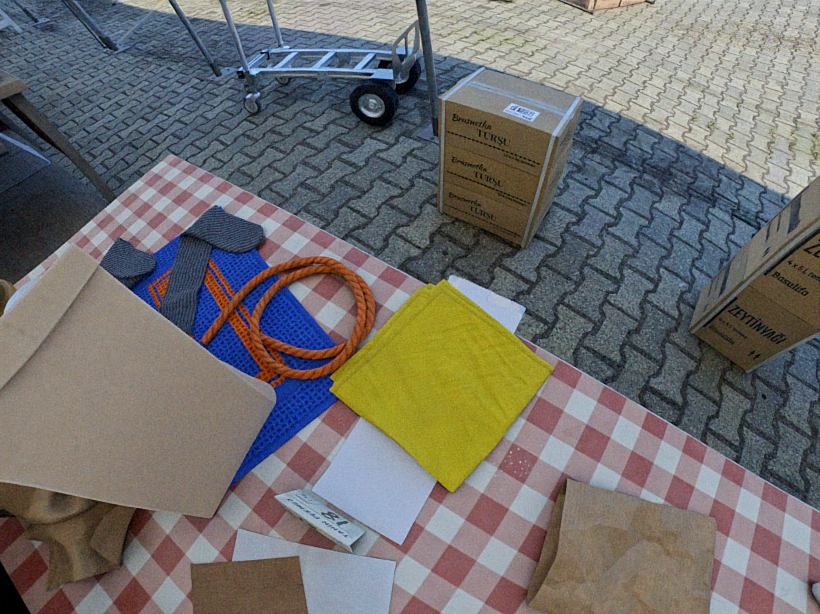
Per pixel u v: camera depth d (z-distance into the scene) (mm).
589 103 2045
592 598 305
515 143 1106
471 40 2509
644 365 1222
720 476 368
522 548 349
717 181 1724
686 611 294
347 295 498
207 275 517
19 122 2299
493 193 1330
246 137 1919
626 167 1735
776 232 886
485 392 425
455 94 1118
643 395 1175
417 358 447
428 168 1710
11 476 181
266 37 2749
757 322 1026
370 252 1472
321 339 464
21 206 1501
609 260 1441
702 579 311
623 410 415
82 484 212
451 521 366
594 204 1595
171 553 342
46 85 2615
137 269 508
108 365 228
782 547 326
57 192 1540
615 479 378
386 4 3048
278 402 426
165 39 2998
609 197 1620
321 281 510
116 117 2234
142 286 513
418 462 384
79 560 301
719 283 1176
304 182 1691
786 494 351
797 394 1136
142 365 250
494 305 482
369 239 1504
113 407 231
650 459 385
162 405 269
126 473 242
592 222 1540
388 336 463
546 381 436
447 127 1192
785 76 2443
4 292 414
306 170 1731
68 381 206
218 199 601
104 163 1936
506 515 367
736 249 1481
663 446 391
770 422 1093
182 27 3144
